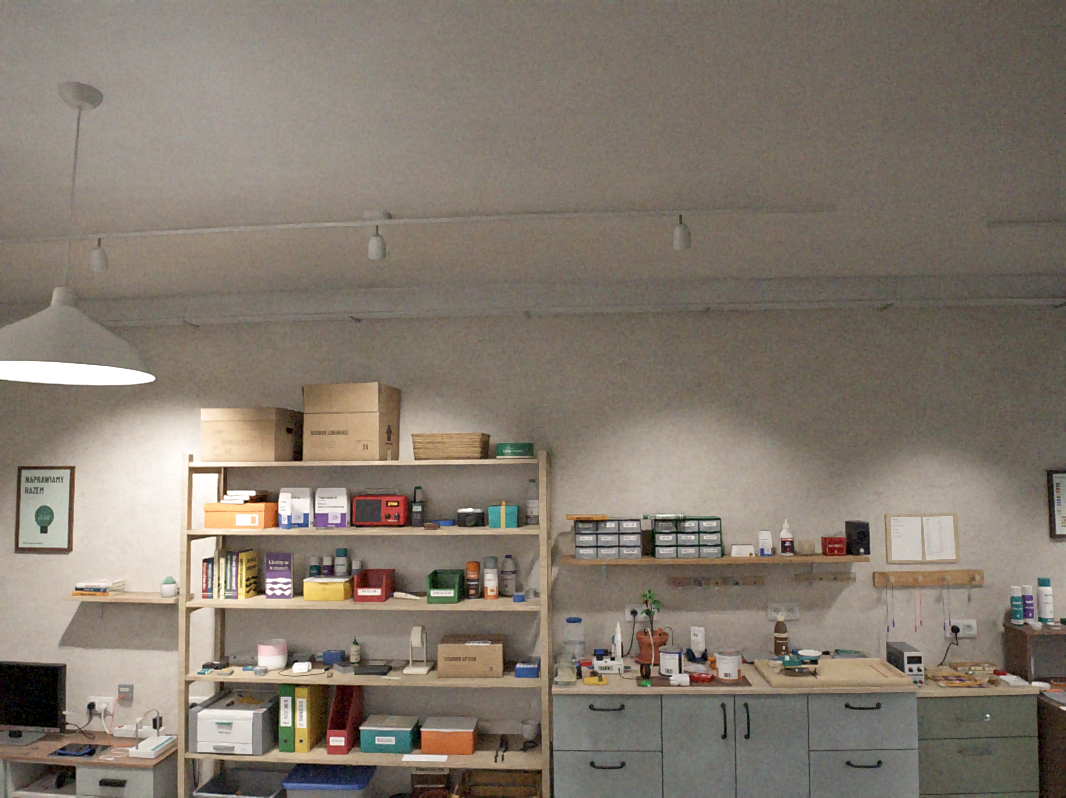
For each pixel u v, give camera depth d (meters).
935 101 1.807
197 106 1.796
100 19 1.422
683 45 1.570
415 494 3.471
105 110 1.796
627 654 3.447
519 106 1.839
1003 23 1.468
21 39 1.474
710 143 2.062
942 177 2.301
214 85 1.699
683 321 3.663
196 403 3.789
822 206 2.504
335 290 3.698
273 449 3.378
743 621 3.507
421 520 3.445
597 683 3.005
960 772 3.009
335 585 3.370
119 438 3.800
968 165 2.204
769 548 3.409
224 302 3.777
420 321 3.751
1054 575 3.428
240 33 1.494
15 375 1.717
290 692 3.303
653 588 3.550
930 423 3.536
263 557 3.684
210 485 3.743
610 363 3.667
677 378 3.638
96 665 3.694
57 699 3.464
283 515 3.383
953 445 3.518
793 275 3.522
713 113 1.883
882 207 2.581
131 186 2.295
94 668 3.693
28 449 3.829
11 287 3.507
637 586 3.555
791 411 3.586
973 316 3.570
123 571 3.731
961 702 3.036
